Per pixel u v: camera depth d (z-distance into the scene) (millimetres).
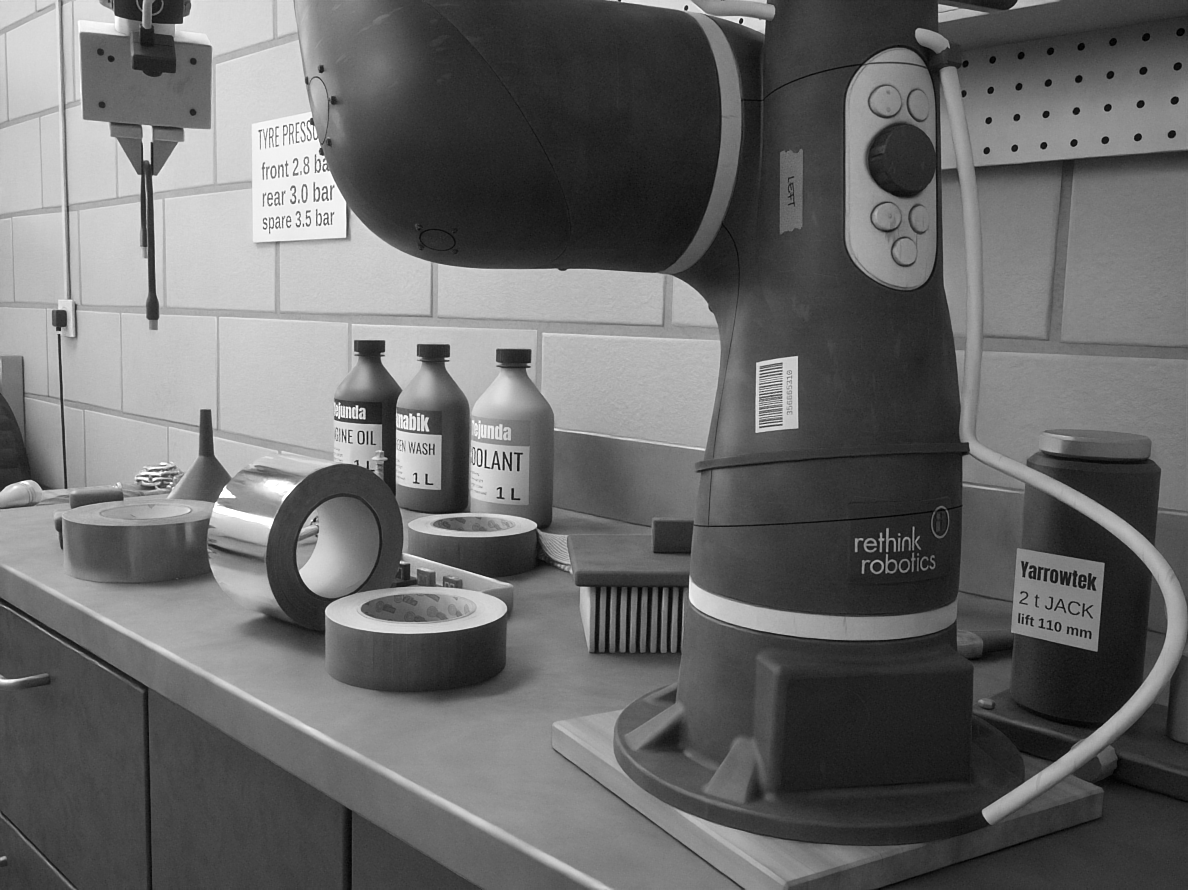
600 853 509
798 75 522
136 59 979
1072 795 547
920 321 521
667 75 529
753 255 558
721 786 514
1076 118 919
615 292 1341
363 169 507
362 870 644
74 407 2618
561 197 521
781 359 531
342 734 642
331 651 739
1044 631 641
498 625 752
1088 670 631
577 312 1390
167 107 1090
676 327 1278
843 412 515
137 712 864
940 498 528
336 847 663
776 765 507
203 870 798
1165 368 906
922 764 520
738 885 484
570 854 507
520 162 504
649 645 819
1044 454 659
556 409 1429
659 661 795
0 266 2924
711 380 1245
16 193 2801
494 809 551
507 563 1036
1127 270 922
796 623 518
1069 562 628
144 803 866
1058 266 964
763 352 538
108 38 1041
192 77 1085
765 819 494
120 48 1049
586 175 520
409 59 493
